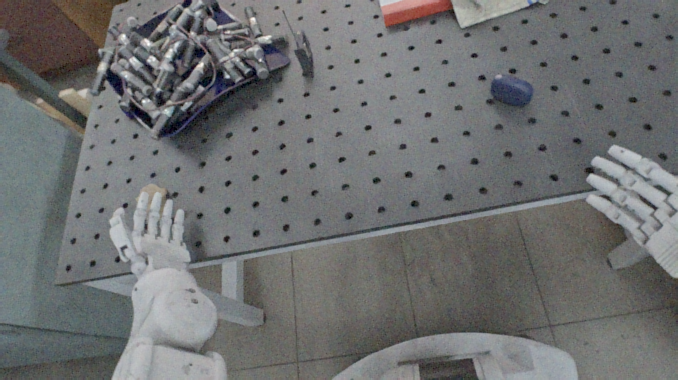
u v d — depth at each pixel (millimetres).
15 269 895
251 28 798
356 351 1277
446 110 644
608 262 1217
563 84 619
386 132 651
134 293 490
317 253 1443
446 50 695
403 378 764
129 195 711
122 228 506
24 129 987
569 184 553
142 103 719
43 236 985
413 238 1391
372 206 603
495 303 1248
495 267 1293
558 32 661
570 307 1197
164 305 427
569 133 584
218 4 868
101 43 2061
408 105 664
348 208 610
